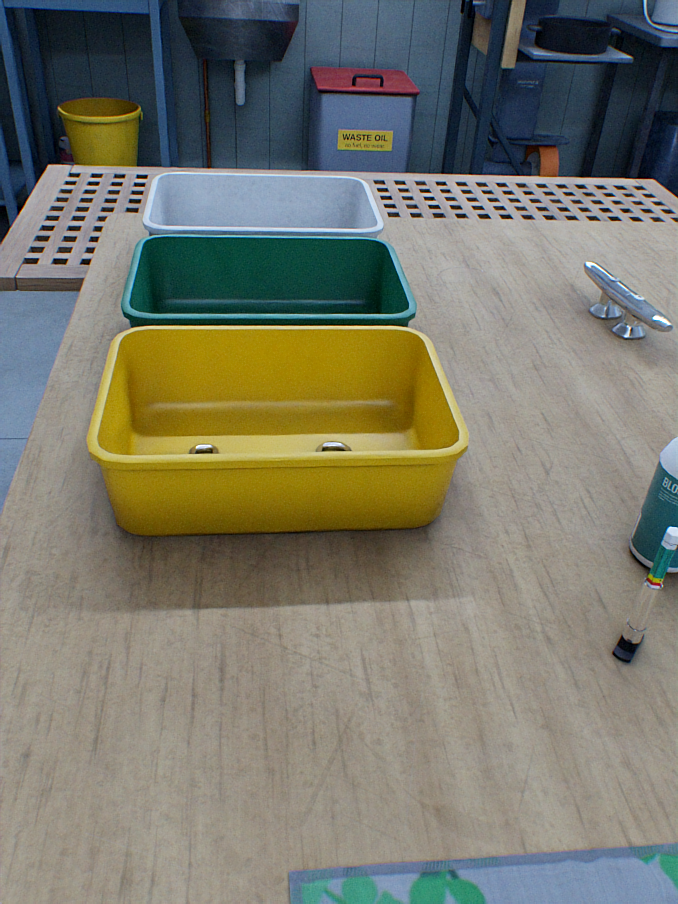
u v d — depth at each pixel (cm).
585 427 62.6
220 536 50.2
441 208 142.0
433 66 312.0
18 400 213.2
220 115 314.3
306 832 35.2
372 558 49.4
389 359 60.4
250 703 40.4
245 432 58.7
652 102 283.0
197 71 304.0
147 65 301.0
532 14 267.8
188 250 71.8
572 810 36.8
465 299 80.1
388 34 303.5
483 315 77.5
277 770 37.5
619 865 34.7
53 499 52.1
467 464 57.8
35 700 39.8
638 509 54.8
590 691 42.2
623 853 35.2
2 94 301.6
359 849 34.7
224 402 60.7
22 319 249.5
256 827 35.3
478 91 319.4
